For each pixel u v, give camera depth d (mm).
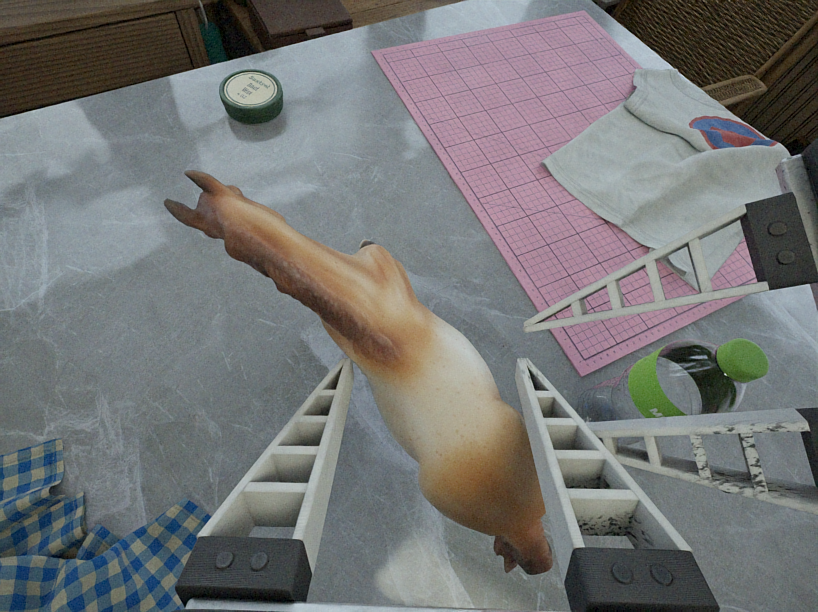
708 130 686
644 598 98
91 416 424
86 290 483
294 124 632
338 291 152
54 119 590
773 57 1203
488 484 160
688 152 684
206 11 1237
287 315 494
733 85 1213
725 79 1312
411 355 166
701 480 146
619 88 748
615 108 715
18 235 505
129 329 467
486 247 567
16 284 477
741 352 297
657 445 158
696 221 609
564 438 148
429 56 734
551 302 535
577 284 551
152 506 394
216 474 412
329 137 628
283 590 103
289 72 683
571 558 110
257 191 570
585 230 594
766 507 451
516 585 396
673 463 156
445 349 173
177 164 576
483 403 166
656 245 582
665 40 1420
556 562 408
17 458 399
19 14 722
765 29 1205
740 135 689
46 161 557
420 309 179
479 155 639
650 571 102
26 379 433
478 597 388
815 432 130
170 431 425
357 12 995
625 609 99
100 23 761
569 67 761
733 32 1265
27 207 523
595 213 610
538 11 838
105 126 594
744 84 1223
